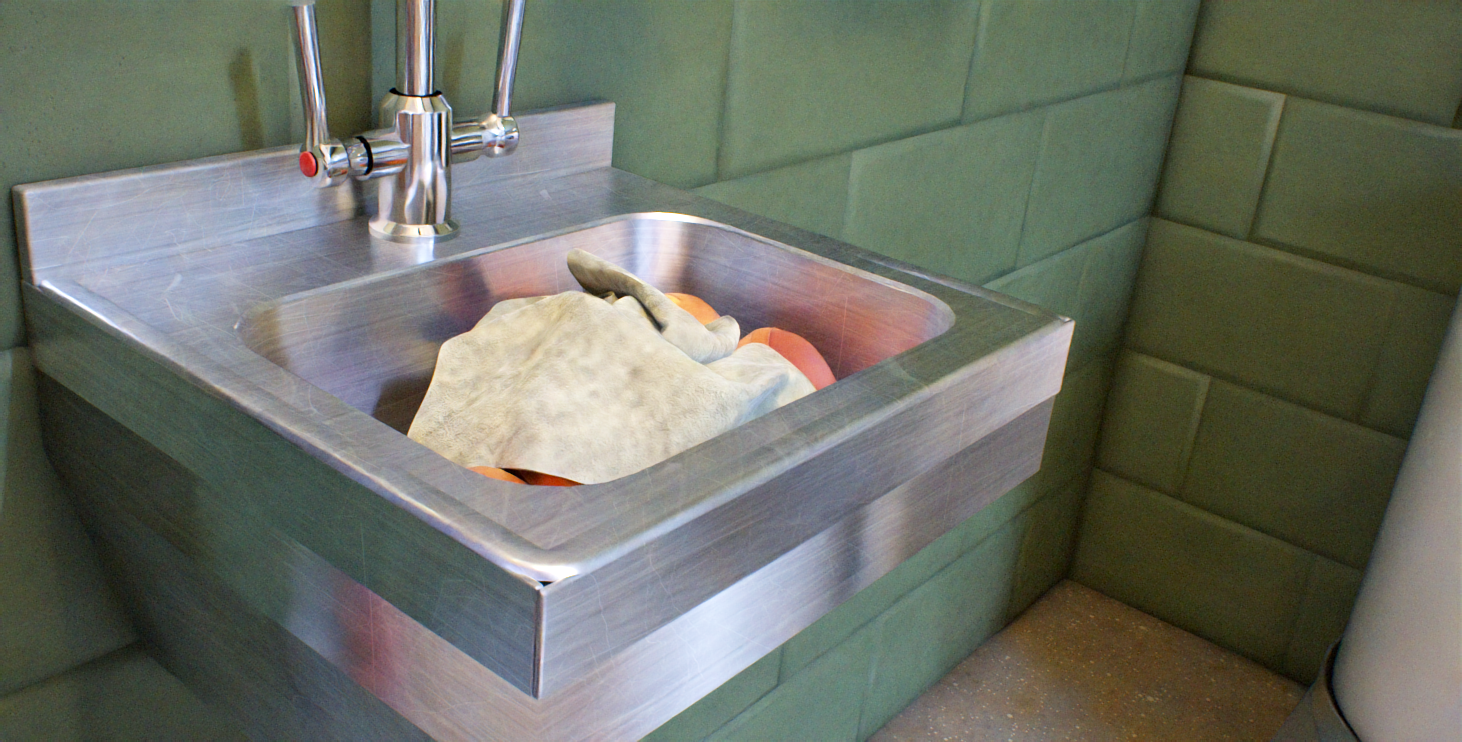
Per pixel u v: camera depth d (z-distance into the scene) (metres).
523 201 0.864
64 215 0.660
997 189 1.502
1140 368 1.983
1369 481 1.811
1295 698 1.911
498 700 0.490
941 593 1.764
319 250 0.743
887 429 0.616
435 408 0.681
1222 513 1.957
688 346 0.684
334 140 0.719
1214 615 2.006
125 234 0.688
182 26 0.692
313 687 0.602
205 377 0.577
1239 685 1.927
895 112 1.275
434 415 0.677
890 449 0.625
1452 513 1.355
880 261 0.815
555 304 0.688
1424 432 1.423
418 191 0.760
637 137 0.997
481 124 0.796
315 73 0.695
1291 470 1.875
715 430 0.633
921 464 0.657
